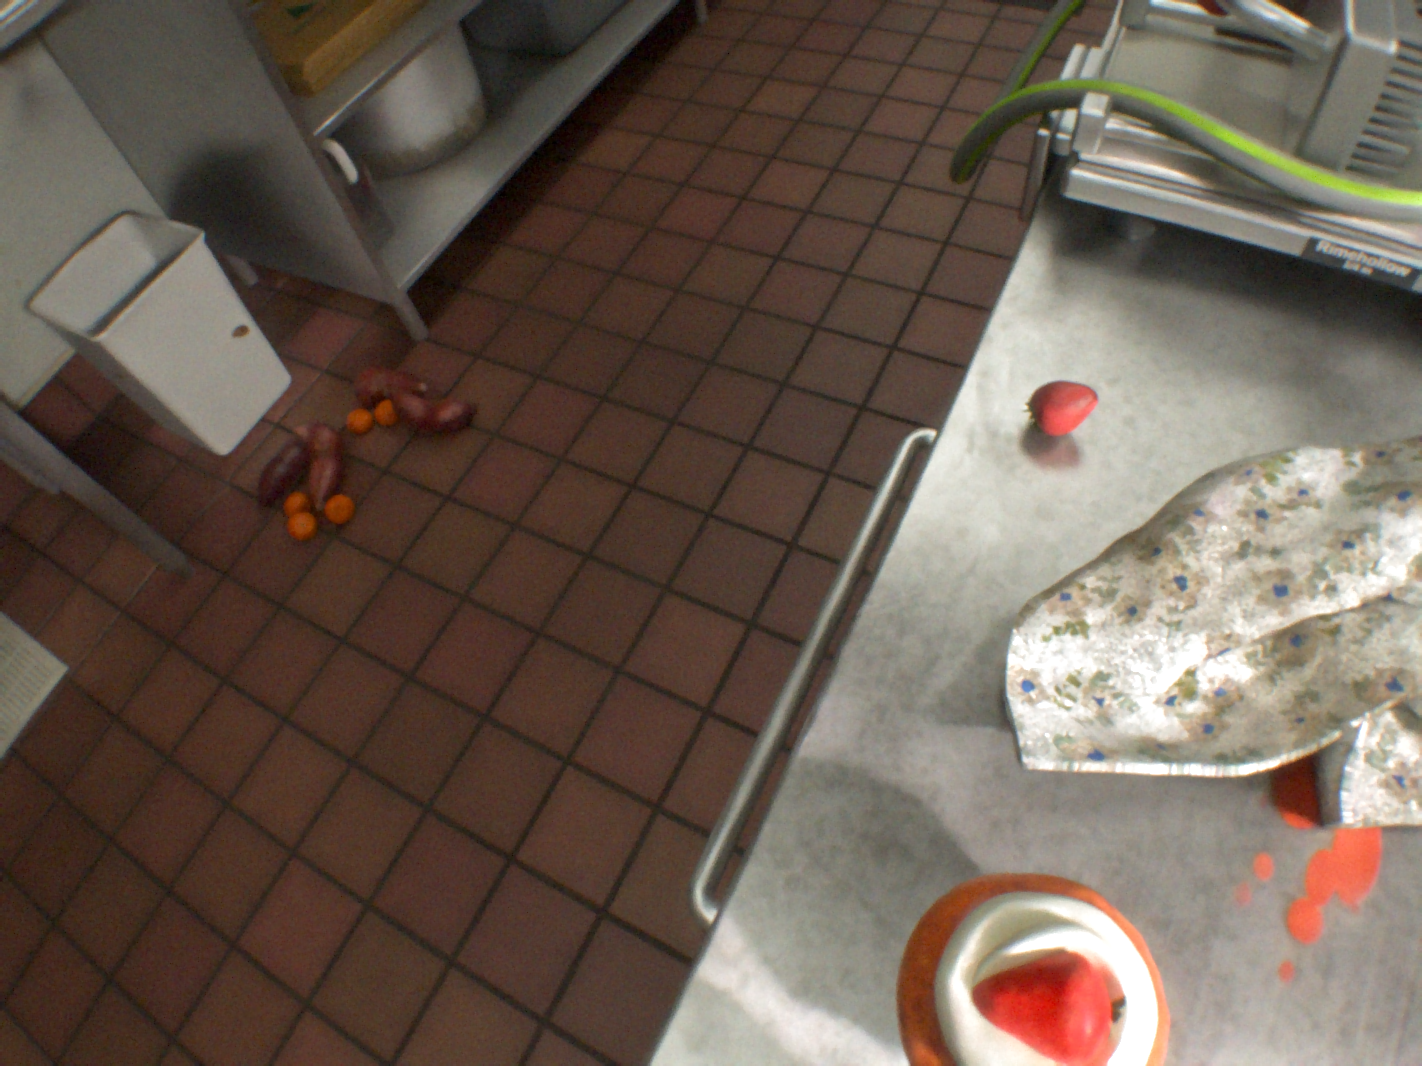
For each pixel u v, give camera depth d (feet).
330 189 4.546
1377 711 0.857
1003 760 0.984
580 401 5.326
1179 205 1.283
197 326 4.911
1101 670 0.989
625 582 4.576
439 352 5.746
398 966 3.668
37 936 3.912
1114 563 1.035
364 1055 3.475
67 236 5.287
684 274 5.822
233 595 4.895
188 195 5.435
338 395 5.664
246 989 3.680
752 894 0.944
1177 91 1.387
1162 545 1.014
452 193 5.786
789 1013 0.873
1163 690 0.973
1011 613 1.081
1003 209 5.745
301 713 4.418
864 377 5.111
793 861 0.957
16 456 4.757
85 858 4.118
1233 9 1.114
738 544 4.605
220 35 3.836
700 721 4.108
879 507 1.503
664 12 6.854
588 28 6.624
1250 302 1.300
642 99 7.081
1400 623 0.895
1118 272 1.370
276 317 6.218
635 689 4.236
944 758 0.995
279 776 4.240
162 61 4.246
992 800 0.962
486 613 4.593
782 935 0.917
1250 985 0.814
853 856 0.951
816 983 0.886
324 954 3.732
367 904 3.842
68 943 3.878
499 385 5.498
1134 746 0.916
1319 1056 0.763
